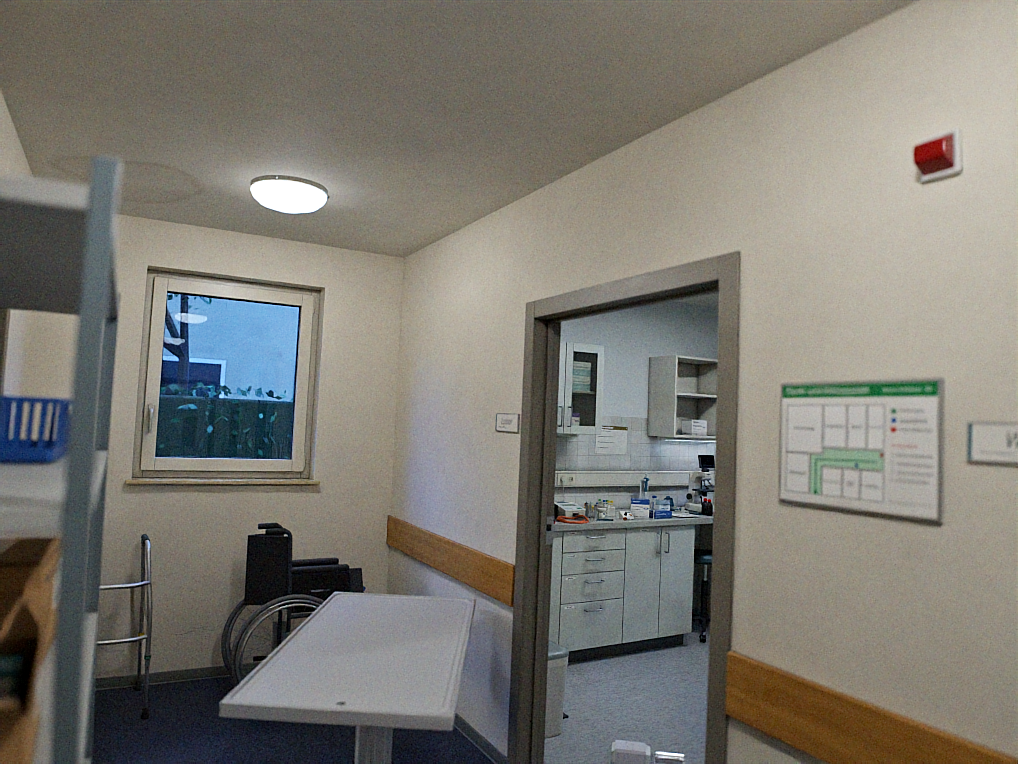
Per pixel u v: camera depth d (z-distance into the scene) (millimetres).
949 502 1477
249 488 4038
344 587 3705
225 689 3735
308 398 4343
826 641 1711
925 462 1518
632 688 4035
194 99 2316
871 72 1706
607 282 2614
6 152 2472
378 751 2461
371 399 4417
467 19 1795
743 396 2006
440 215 3573
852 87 1752
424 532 3898
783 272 1910
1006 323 1400
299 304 4316
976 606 1410
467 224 3718
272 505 4097
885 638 1578
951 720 1432
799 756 1748
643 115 2315
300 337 4311
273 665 2241
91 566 1777
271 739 3184
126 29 1882
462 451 3596
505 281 3317
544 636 3007
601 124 2402
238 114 2428
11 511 766
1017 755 1314
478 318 3541
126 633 3693
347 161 2856
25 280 1306
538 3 1711
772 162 1967
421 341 4190
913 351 1572
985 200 1451
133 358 3767
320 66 2070
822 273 1800
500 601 3104
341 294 4348
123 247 3761
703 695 3958
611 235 2612
